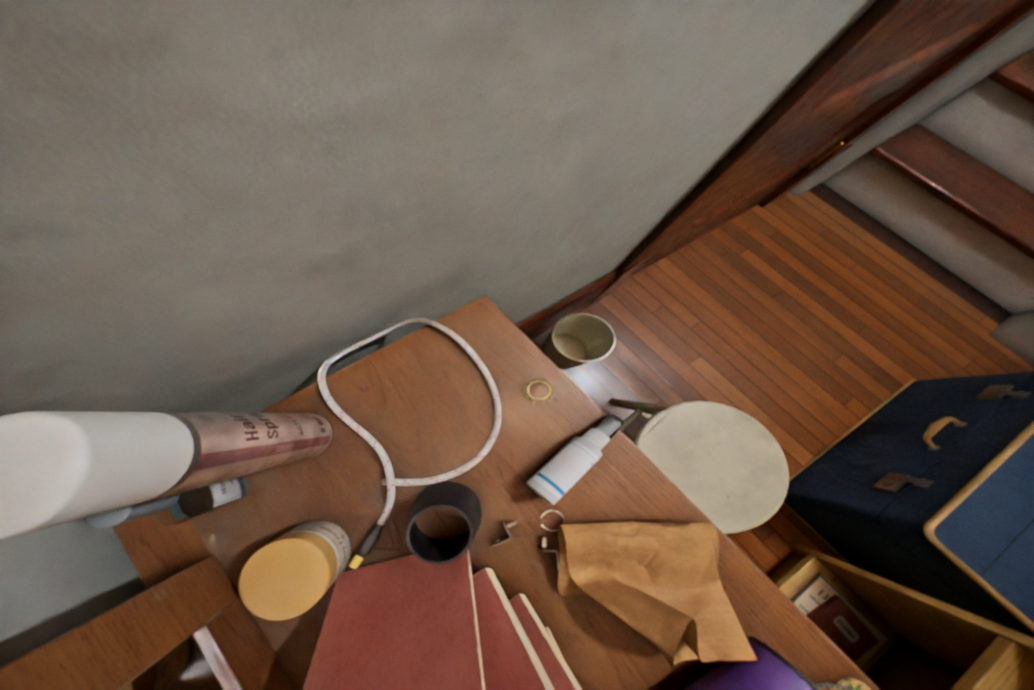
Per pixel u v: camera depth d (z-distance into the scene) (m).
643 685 0.273
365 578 0.274
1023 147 1.111
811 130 0.691
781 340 1.167
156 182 0.136
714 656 0.252
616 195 0.425
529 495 0.314
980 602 0.677
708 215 1.009
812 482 0.951
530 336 1.108
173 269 0.177
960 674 0.729
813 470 0.994
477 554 0.297
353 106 0.151
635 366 1.117
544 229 0.398
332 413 0.330
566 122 0.241
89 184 0.125
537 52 0.177
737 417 0.642
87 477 0.120
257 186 0.161
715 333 1.165
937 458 0.801
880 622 0.849
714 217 1.059
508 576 0.293
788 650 0.284
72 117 0.107
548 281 0.640
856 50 0.370
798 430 1.071
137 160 0.126
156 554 0.288
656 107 0.288
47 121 0.105
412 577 0.268
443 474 0.312
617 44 0.201
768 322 1.186
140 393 0.260
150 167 0.130
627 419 0.859
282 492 0.307
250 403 0.396
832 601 0.837
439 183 0.227
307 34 0.120
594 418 0.338
